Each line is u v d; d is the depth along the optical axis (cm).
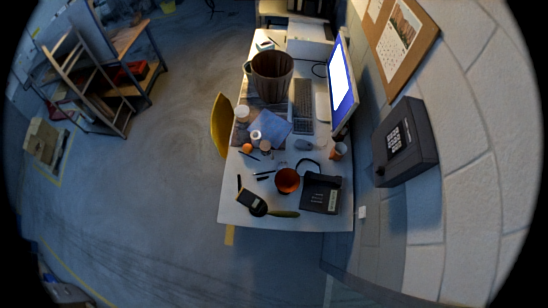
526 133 11.0
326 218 98.7
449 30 32.9
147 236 153.9
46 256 102.5
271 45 146.5
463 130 32.9
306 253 154.2
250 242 158.3
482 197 23.4
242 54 253.1
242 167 110.5
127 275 131.5
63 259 115.0
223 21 293.1
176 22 302.1
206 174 183.8
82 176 173.9
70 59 97.6
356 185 106.8
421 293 32.8
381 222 71.5
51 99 117.0
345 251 103.9
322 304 131.6
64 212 147.8
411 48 53.5
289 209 101.0
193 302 129.1
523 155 11.8
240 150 114.8
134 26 161.7
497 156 20.3
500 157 19.2
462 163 32.6
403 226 55.2
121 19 348.0
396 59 65.2
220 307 129.3
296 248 156.3
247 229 163.2
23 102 163.2
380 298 51.2
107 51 127.8
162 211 166.2
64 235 132.9
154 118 210.2
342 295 134.5
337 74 103.5
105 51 127.3
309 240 159.2
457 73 33.6
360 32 106.0
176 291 132.4
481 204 23.2
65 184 165.6
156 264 142.5
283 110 126.1
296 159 112.8
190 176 182.4
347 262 96.6
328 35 132.8
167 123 207.2
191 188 177.4
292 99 129.3
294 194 104.4
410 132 47.9
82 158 184.7
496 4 10.5
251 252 154.4
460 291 18.6
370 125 95.5
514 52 10.9
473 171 28.1
